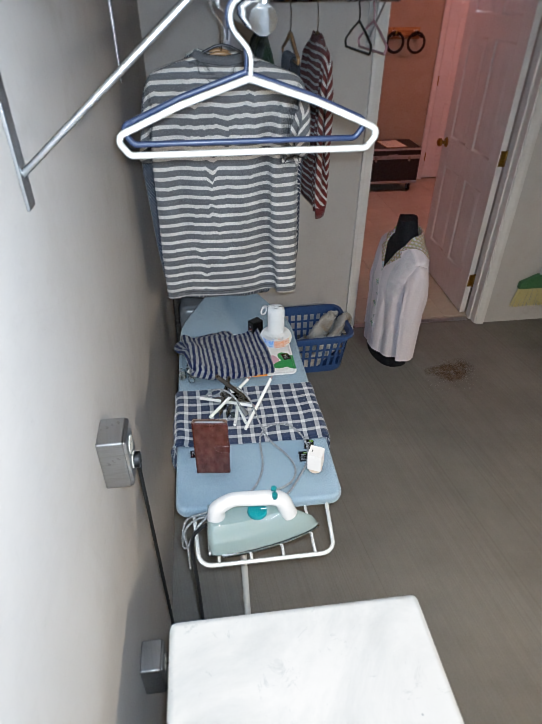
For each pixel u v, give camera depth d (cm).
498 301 335.4
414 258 260.4
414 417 267.4
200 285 172.5
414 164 546.8
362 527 212.8
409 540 207.8
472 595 188.9
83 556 78.4
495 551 203.7
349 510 219.8
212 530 102.5
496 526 213.2
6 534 51.8
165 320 243.6
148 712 123.8
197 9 224.4
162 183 150.0
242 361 153.4
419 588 191.2
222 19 227.6
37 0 75.6
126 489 116.6
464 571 196.7
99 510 90.4
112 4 149.0
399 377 295.0
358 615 96.9
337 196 281.1
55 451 68.9
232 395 133.2
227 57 134.6
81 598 75.8
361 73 247.0
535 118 268.4
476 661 170.4
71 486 74.9
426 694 86.0
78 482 78.7
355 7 231.0
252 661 90.3
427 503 222.7
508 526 213.1
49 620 62.0
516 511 219.3
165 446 203.8
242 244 165.2
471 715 157.7
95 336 97.0
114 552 99.8
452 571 196.7
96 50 119.1
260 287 178.0
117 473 94.8
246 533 103.7
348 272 309.4
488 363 305.9
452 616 182.6
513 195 292.1
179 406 139.7
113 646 93.4
